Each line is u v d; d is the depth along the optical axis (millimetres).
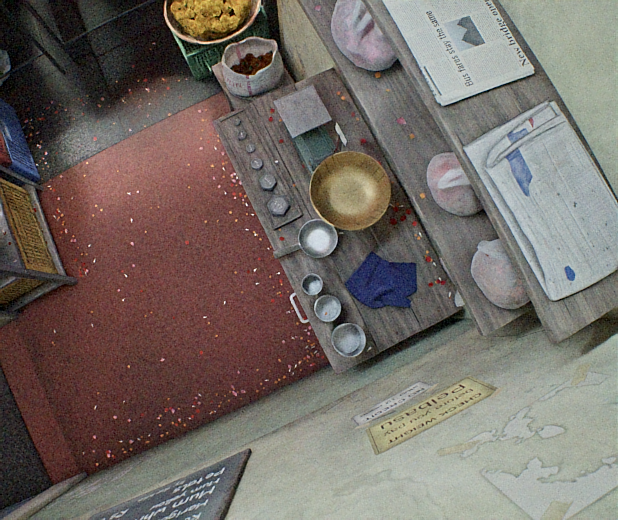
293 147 1656
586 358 701
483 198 669
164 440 2301
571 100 668
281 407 1747
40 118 2500
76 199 2446
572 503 381
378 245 1617
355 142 1660
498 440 597
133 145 2484
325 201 1461
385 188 1419
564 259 636
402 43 693
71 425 2302
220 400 2329
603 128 630
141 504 1111
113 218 2435
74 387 2327
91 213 2437
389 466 703
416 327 1585
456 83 674
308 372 2349
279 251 1537
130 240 2421
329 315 1585
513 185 641
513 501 437
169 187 2456
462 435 679
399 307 1592
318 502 690
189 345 2360
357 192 1472
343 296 1595
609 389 555
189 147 2483
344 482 725
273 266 2411
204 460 1408
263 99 1678
